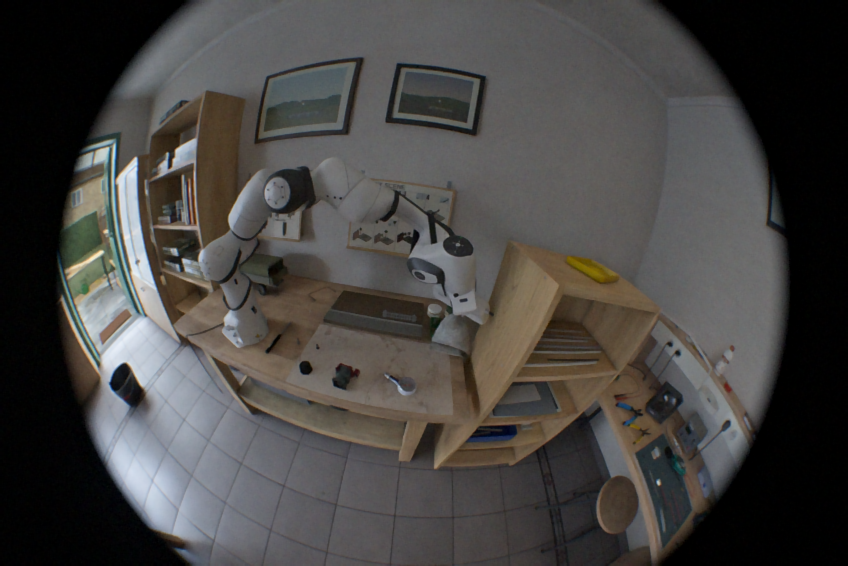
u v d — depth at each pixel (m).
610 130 0.596
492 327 0.620
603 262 0.939
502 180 0.803
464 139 0.733
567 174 0.754
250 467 0.574
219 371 0.654
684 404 0.351
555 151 0.712
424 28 0.460
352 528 0.486
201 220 0.602
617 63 0.347
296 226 0.871
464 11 0.384
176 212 0.666
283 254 0.997
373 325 0.790
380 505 0.640
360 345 0.709
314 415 0.834
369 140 0.744
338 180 0.394
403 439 0.792
